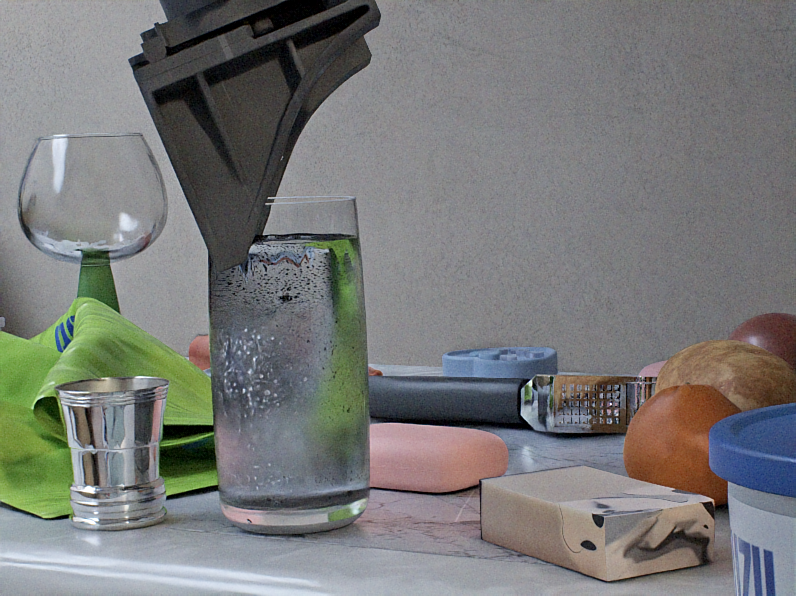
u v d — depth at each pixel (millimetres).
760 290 1338
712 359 922
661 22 1356
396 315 1487
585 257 1402
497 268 1439
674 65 1354
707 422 832
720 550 770
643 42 1364
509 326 1439
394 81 1468
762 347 1036
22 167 1660
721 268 1351
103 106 1610
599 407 1041
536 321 1427
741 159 1336
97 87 1611
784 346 1032
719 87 1339
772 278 1333
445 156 1452
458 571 750
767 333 1040
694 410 836
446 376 1128
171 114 797
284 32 784
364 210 1492
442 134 1452
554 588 719
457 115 1444
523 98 1415
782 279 1330
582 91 1391
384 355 1496
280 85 800
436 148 1455
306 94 797
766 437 471
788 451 451
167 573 783
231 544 813
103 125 1611
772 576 449
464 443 899
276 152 795
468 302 1455
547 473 806
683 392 842
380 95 1475
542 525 758
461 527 827
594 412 1044
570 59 1393
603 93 1383
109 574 795
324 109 1502
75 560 808
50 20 1629
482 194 1440
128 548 812
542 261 1420
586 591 713
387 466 906
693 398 840
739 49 1329
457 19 1436
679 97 1354
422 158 1462
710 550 745
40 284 1663
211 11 802
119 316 1088
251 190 799
